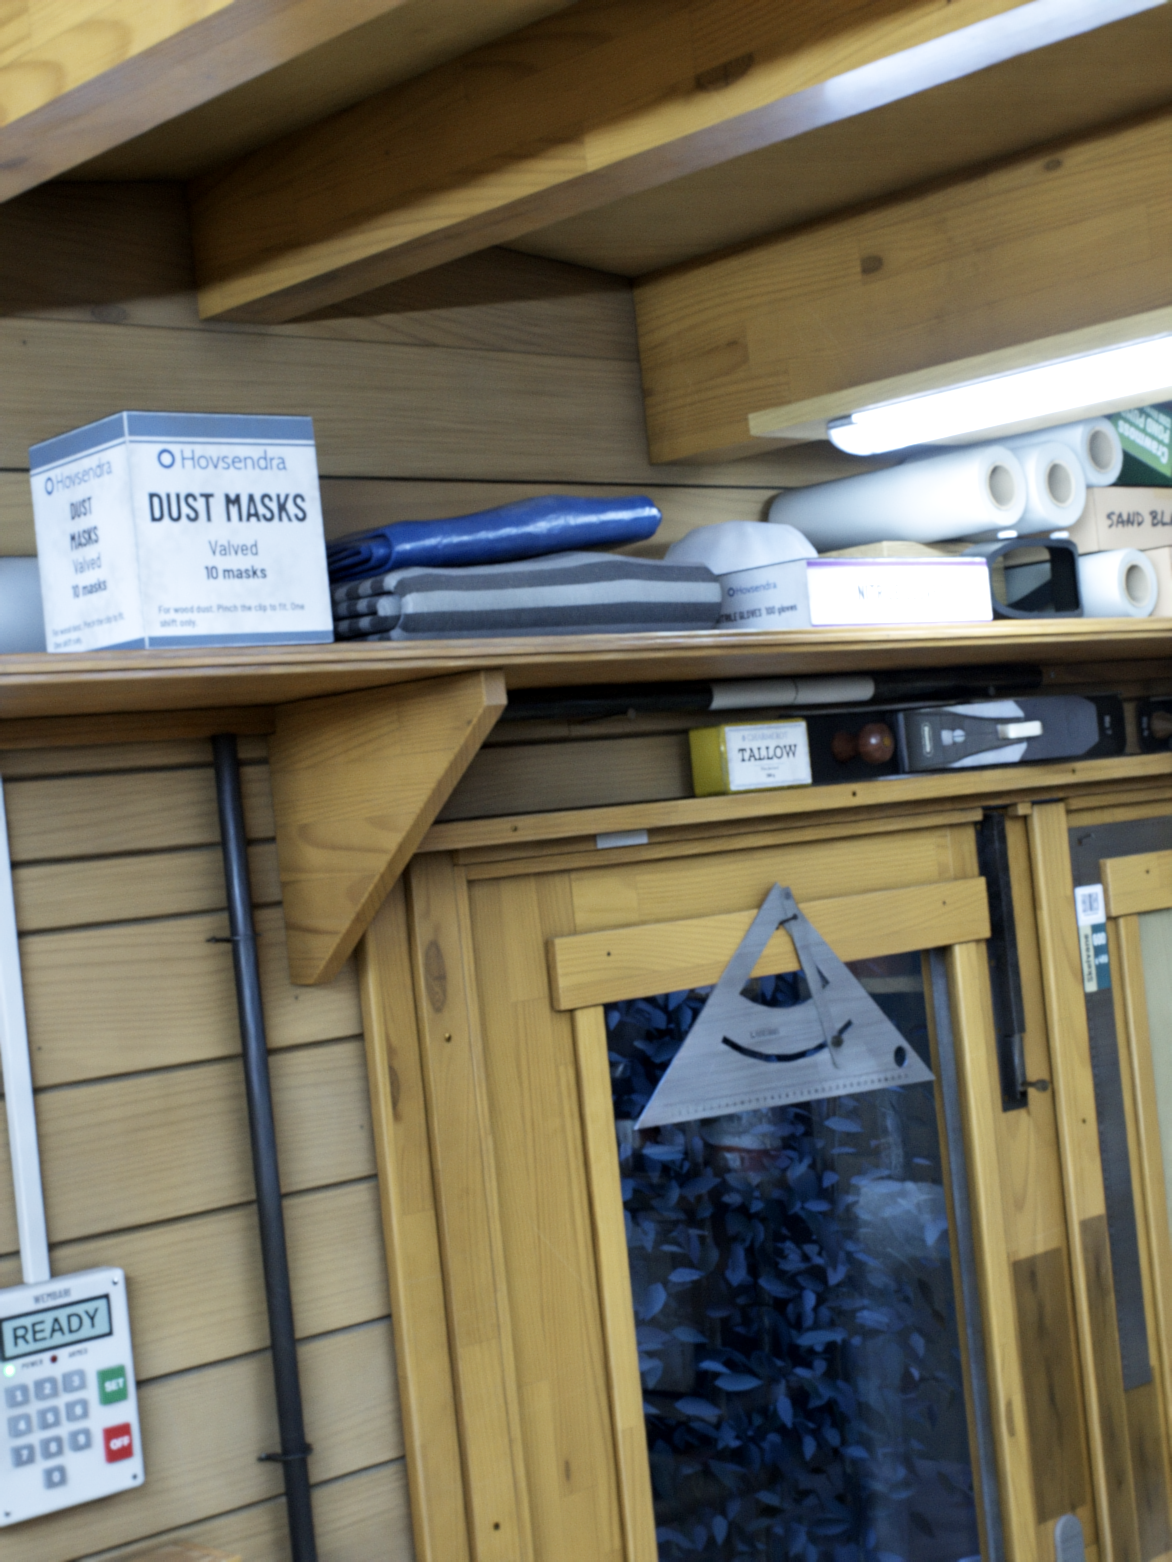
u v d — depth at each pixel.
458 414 2.130
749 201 2.066
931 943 2.468
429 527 1.788
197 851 1.920
